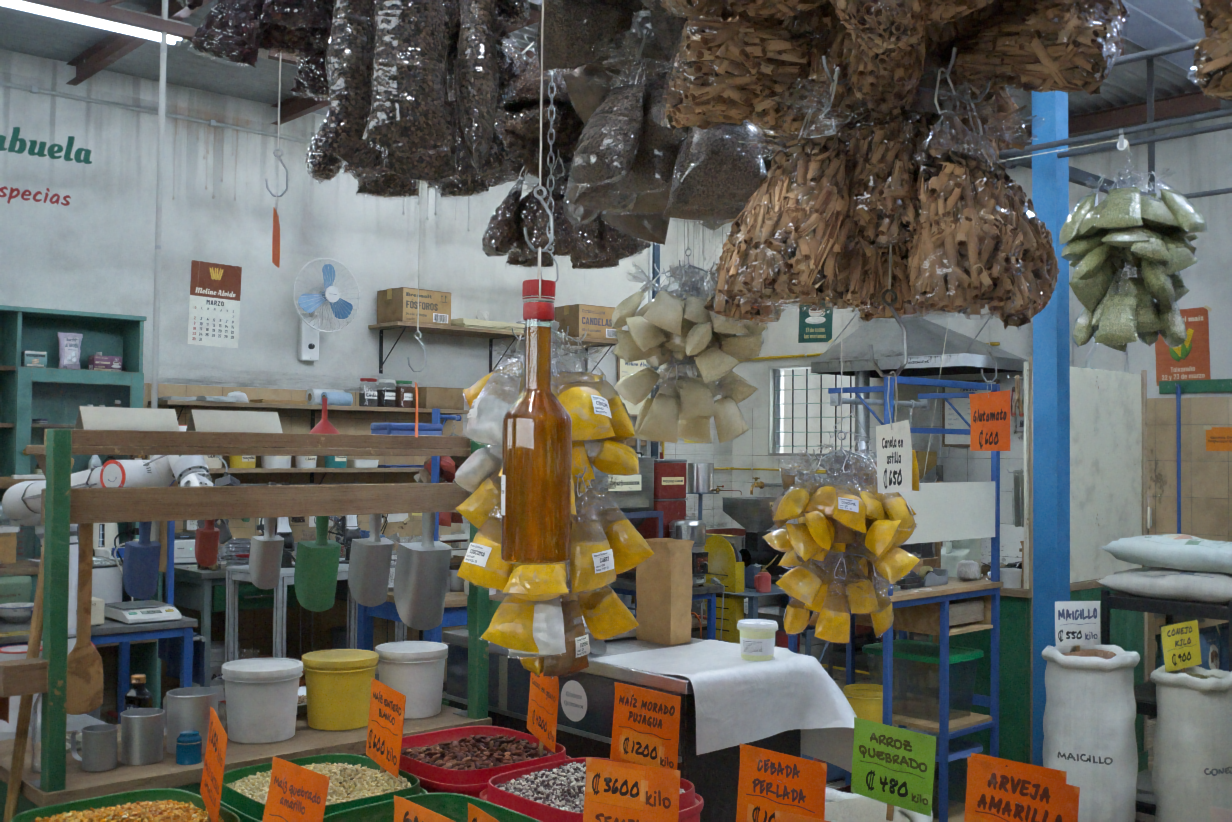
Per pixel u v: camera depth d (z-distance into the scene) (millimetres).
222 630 6451
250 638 6557
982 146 1128
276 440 2673
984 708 4932
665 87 1484
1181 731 4092
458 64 1311
